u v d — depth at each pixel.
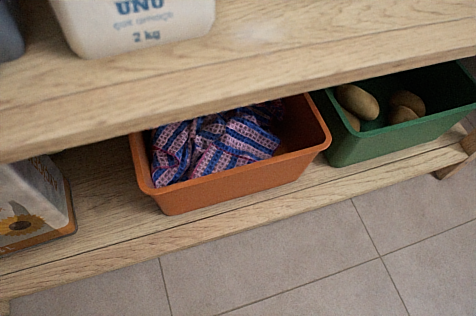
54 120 0.265
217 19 0.335
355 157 0.656
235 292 0.676
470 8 0.371
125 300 0.658
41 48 0.305
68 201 0.604
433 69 0.717
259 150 0.647
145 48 0.309
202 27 0.308
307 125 0.603
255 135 0.631
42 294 0.654
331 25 0.339
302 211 0.651
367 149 0.635
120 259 0.582
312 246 0.731
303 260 0.715
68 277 0.561
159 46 0.312
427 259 0.726
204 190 0.552
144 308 0.653
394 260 0.723
